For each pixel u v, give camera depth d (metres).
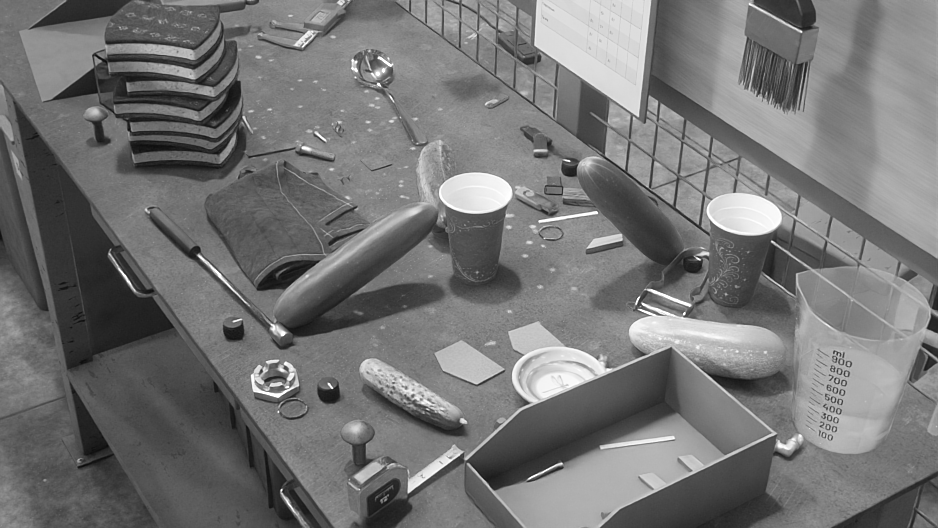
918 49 1.279
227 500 2.202
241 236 1.570
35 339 2.872
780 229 2.431
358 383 1.404
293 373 1.387
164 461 2.272
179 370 2.461
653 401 1.373
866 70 1.343
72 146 1.774
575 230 1.637
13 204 2.780
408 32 2.058
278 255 1.534
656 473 1.300
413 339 1.464
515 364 1.433
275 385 1.371
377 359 1.384
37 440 2.624
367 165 1.744
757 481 1.268
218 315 1.492
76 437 2.592
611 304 1.520
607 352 1.451
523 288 1.541
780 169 1.535
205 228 1.627
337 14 2.069
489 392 1.396
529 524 1.244
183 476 2.244
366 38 2.039
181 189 1.695
